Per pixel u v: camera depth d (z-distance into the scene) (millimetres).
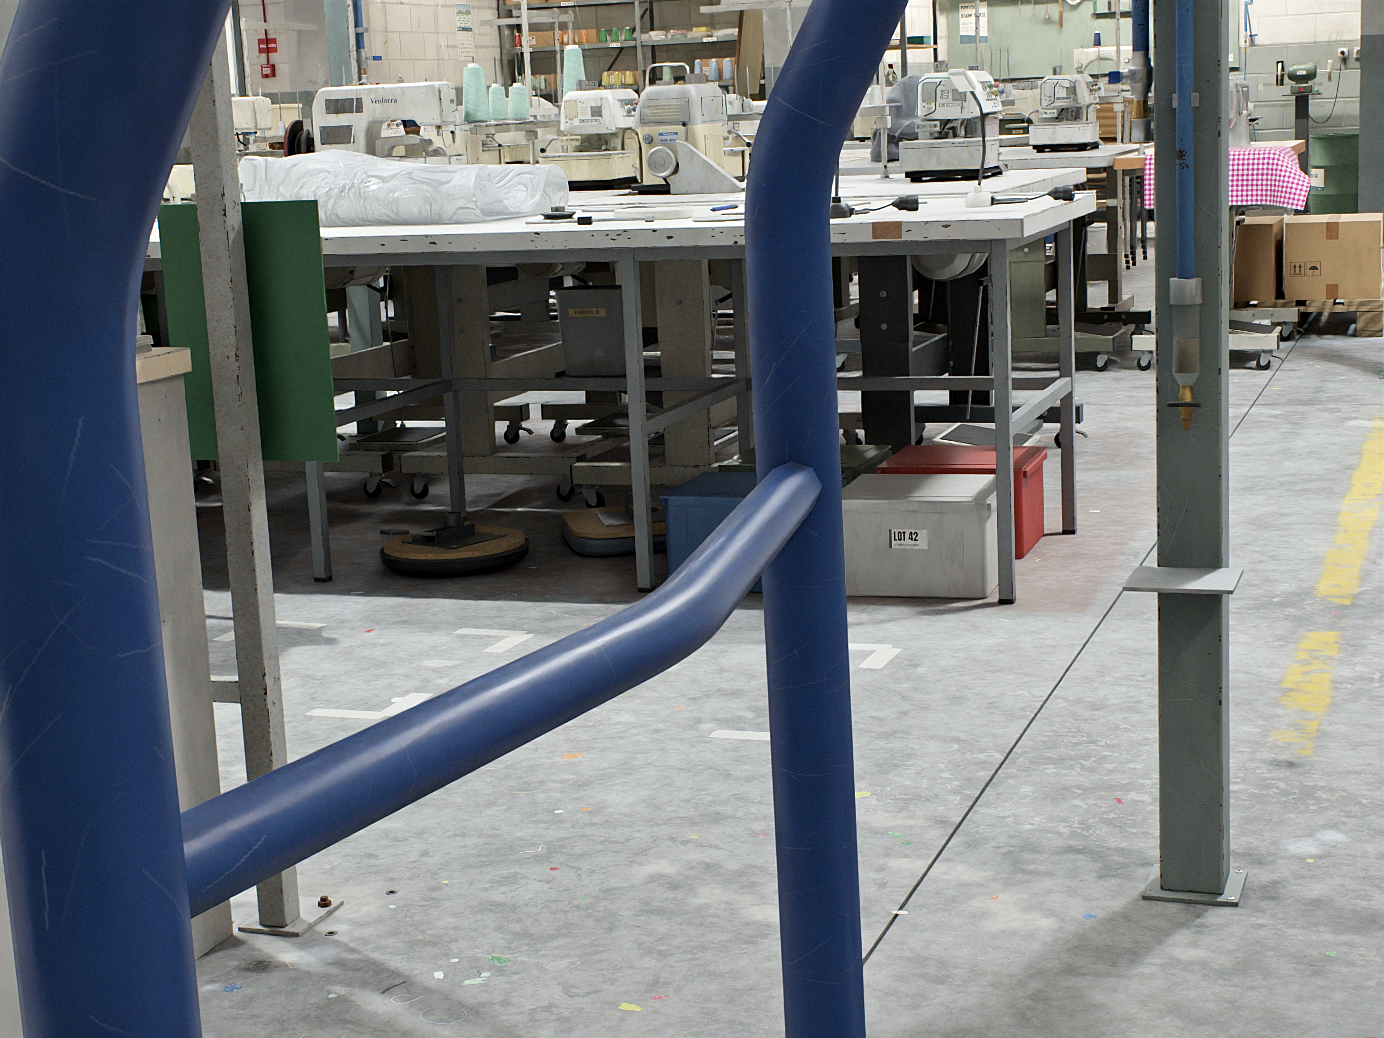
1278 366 7872
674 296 5504
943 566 4541
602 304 5531
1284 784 3270
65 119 284
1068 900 2848
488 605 4692
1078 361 8283
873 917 2821
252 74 15497
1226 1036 2426
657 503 5459
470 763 393
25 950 313
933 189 5364
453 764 387
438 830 3243
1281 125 16145
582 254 4645
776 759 654
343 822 360
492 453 5915
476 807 3341
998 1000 2548
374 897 2979
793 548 635
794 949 661
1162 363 2721
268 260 2756
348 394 8341
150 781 311
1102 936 2723
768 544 547
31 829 307
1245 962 2624
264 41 15414
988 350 6347
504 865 3079
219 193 2693
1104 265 9065
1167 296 2704
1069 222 5003
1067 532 5140
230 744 3741
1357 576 4578
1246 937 2700
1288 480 5683
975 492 4567
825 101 609
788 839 654
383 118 6317
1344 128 16005
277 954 2793
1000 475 4434
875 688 3897
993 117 5943
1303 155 15861
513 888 2987
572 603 4673
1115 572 4721
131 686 307
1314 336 8699
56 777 305
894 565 4572
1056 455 6230
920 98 5859
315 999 2645
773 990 2606
